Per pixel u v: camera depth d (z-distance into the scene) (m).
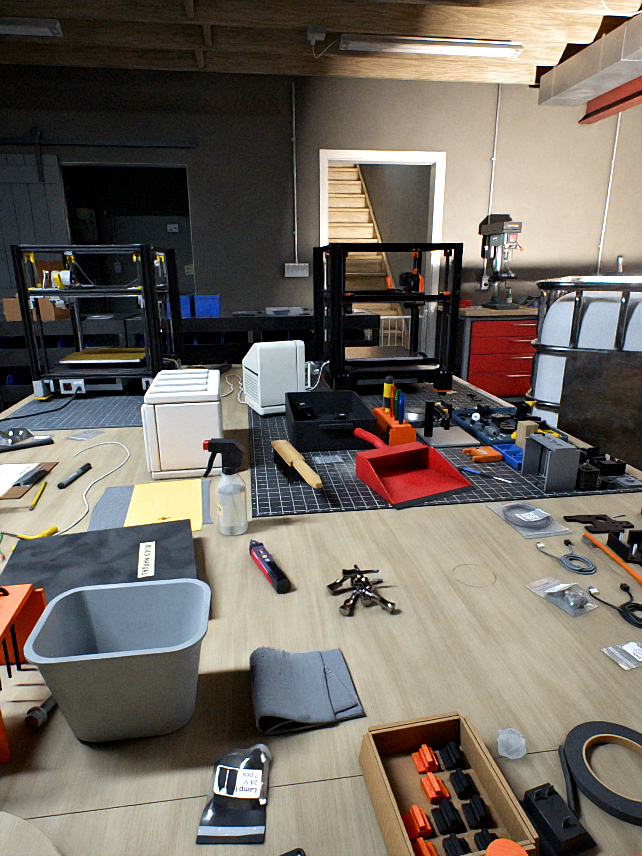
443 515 1.096
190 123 4.165
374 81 4.252
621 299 1.814
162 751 0.566
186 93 4.102
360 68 4.027
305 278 4.624
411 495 1.178
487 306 4.514
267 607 0.804
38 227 4.187
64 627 0.608
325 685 0.639
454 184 4.564
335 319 1.924
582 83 3.600
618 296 1.888
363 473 1.252
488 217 4.664
